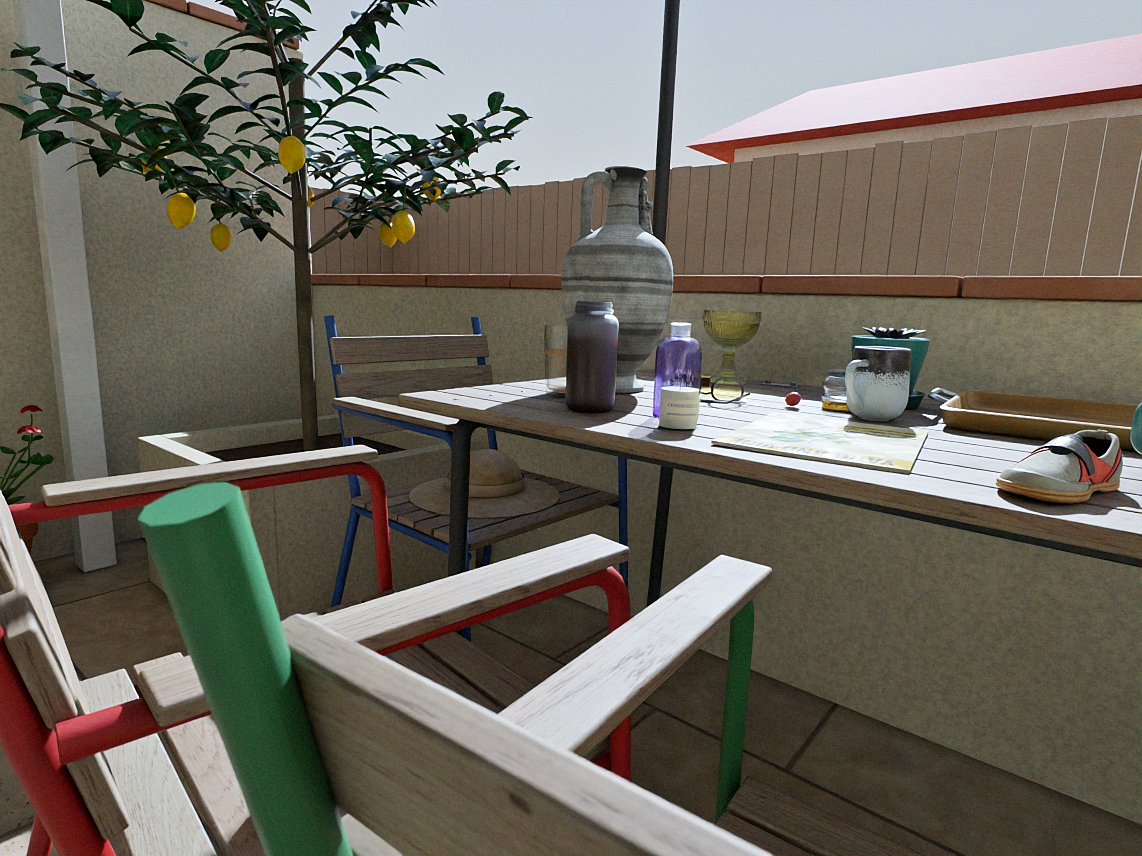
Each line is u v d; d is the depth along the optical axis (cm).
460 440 103.4
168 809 57.5
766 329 151.7
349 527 149.9
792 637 157.0
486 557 191.9
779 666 160.0
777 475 66.9
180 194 154.0
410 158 188.6
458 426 103.6
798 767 130.3
